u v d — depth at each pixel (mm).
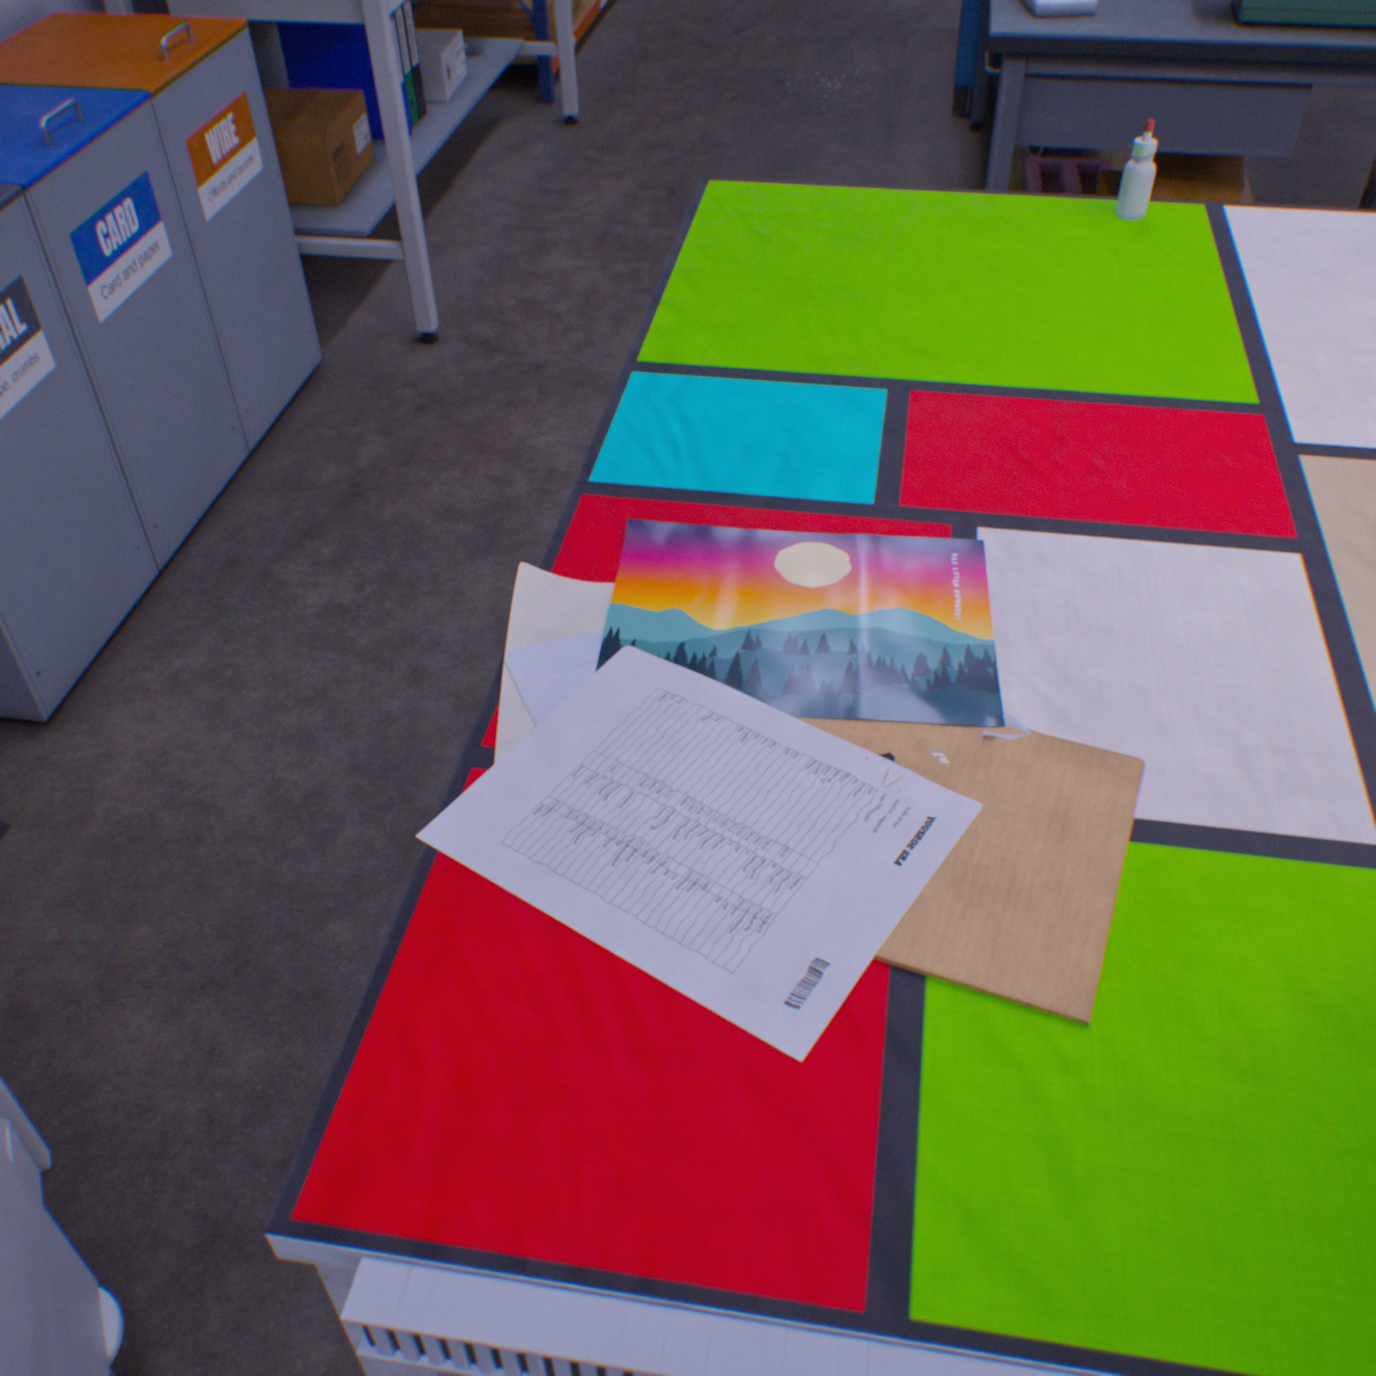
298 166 3021
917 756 860
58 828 2000
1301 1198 643
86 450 2176
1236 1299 609
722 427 1170
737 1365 594
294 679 2238
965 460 1124
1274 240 1429
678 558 1029
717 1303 611
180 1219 1546
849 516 1067
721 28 4799
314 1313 1464
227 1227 1538
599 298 3250
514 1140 673
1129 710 896
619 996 735
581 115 4176
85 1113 1649
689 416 1185
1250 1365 587
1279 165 3782
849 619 968
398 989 741
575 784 852
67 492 2138
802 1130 674
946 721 883
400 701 2193
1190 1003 726
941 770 852
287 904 1885
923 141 3964
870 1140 670
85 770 2089
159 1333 1452
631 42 4700
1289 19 2217
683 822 822
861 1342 600
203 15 2710
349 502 2622
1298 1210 639
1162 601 981
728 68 4478
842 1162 661
